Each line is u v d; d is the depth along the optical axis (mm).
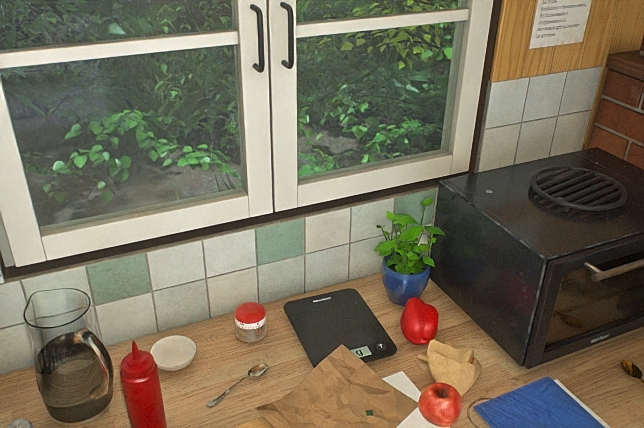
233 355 1188
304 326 1237
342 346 1172
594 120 1506
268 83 1106
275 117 1143
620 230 1105
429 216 1421
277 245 1274
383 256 1418
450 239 1274
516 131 1412
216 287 1259
